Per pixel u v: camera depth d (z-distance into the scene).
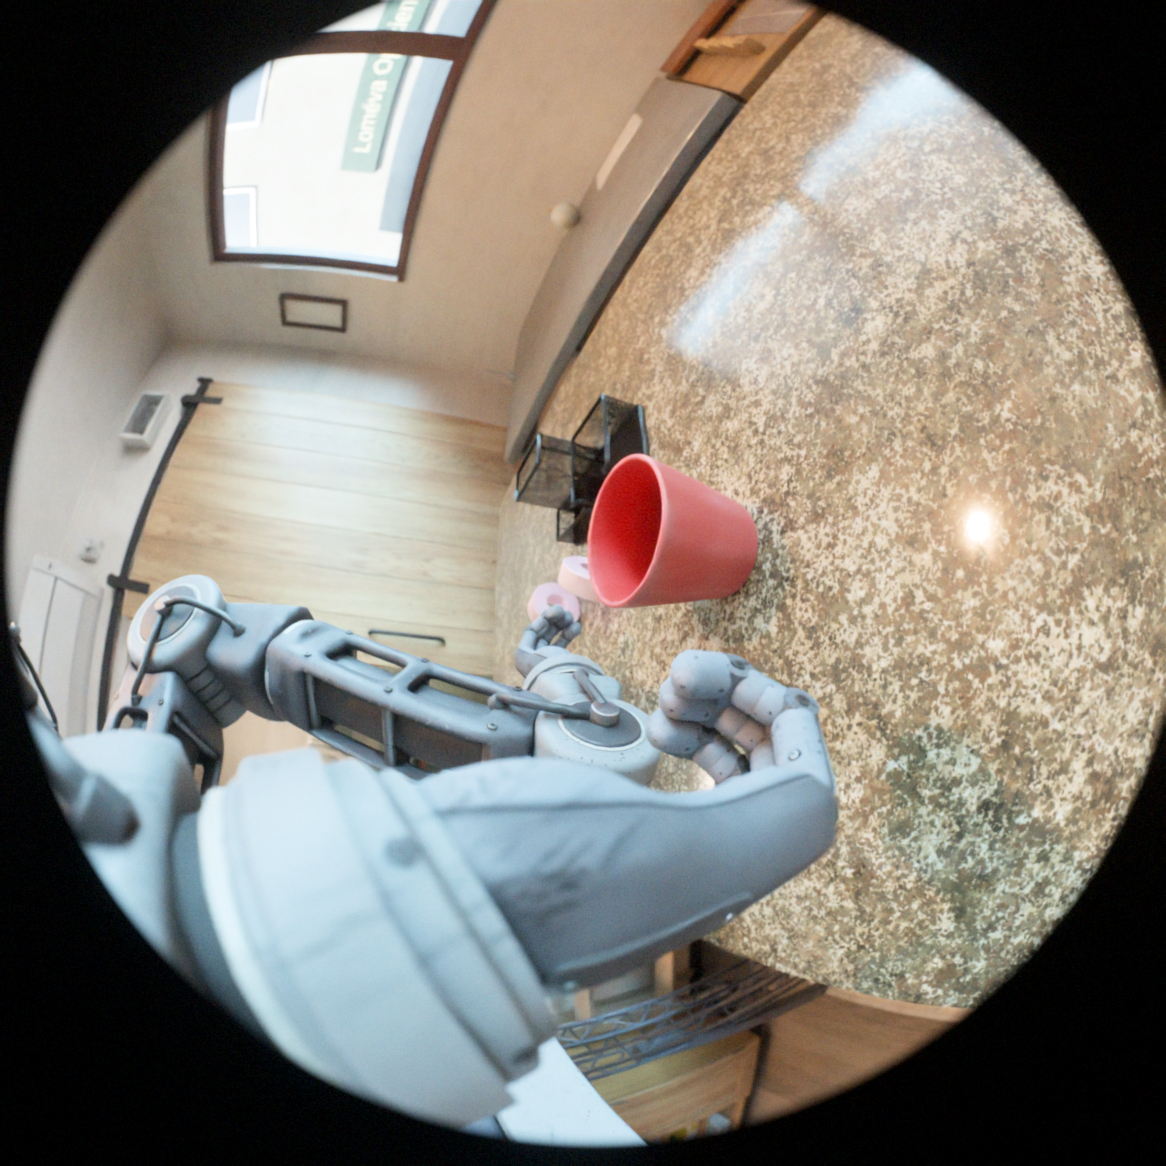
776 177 0.274
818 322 0.245
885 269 0.186
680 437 0.402
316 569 1.047
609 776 0.058
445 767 0.208
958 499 0.154
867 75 0.135
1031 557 0.115
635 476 0.306
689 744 0.127
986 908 0.081
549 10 0.363
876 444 0.203
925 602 0.167
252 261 0.902
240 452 1.029
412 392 1.471
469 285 1.219
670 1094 0.438
